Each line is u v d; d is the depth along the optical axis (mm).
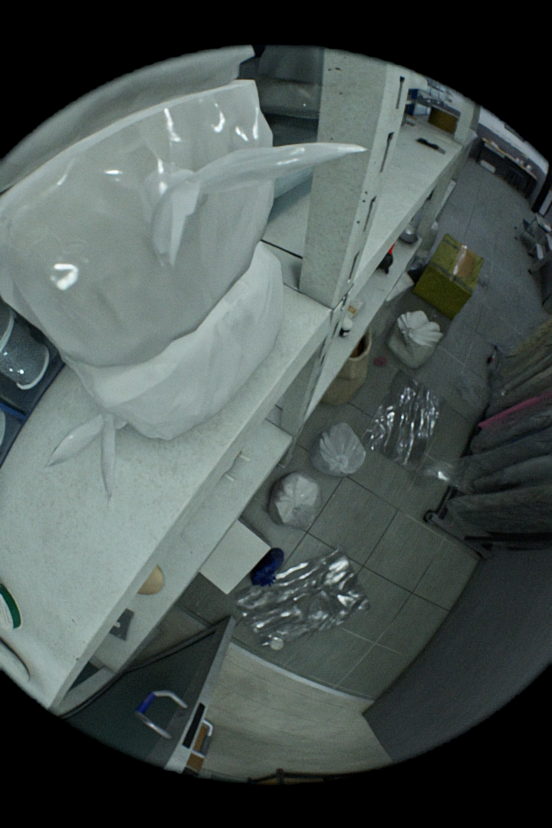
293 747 1021
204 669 767
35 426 325
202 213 123
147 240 110
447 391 1755
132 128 68
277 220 428
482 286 2053
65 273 88
